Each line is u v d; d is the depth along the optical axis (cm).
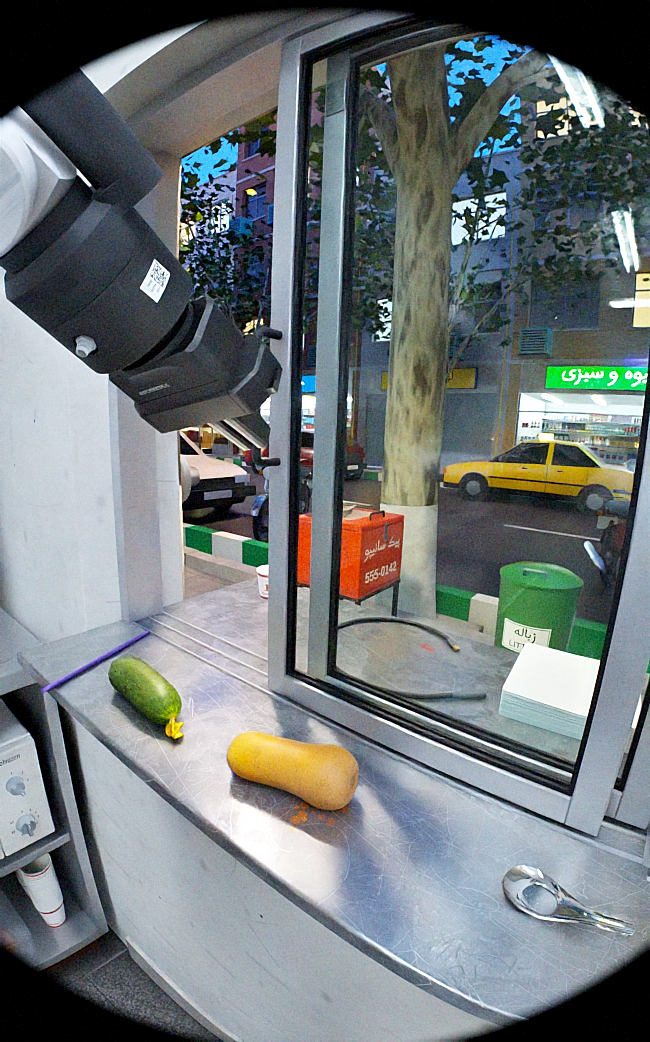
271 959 59.7
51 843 86.8
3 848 79.0
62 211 20.2
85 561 74.2
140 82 51.9
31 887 89.4
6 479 91.2
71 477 70.8
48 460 75.7
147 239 23.6
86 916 99.4
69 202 20.3
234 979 68.9
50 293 21.6
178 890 73.8
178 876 72.5
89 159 19.5
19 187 16.1
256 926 60.2
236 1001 71.1
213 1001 77.9
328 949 51.0
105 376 71.7
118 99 55.3
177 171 73.8
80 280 21.6
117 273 22.5
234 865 60.3
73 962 95.3
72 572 76.1
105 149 19.4
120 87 52.4
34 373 74.9
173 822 69.2
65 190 20.0
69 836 90.1
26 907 98.1
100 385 71.3
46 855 94.8
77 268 21.2
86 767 89.5
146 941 92.2
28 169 16.5
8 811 79.4
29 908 98.0
